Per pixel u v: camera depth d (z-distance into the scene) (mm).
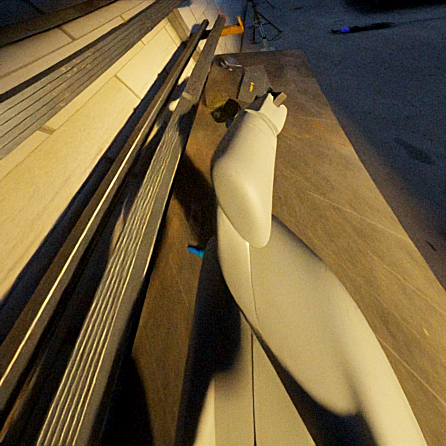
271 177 191
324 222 397
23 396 361
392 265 354
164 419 376
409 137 980
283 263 163
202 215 488
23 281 367
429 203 838
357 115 1106
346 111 1140
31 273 373
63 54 432
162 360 402
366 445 129
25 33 370
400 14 1623
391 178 899
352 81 1276
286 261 163
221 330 220
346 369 136
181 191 555
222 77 907
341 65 1409
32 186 370
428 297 336
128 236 230
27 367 245
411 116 1039
